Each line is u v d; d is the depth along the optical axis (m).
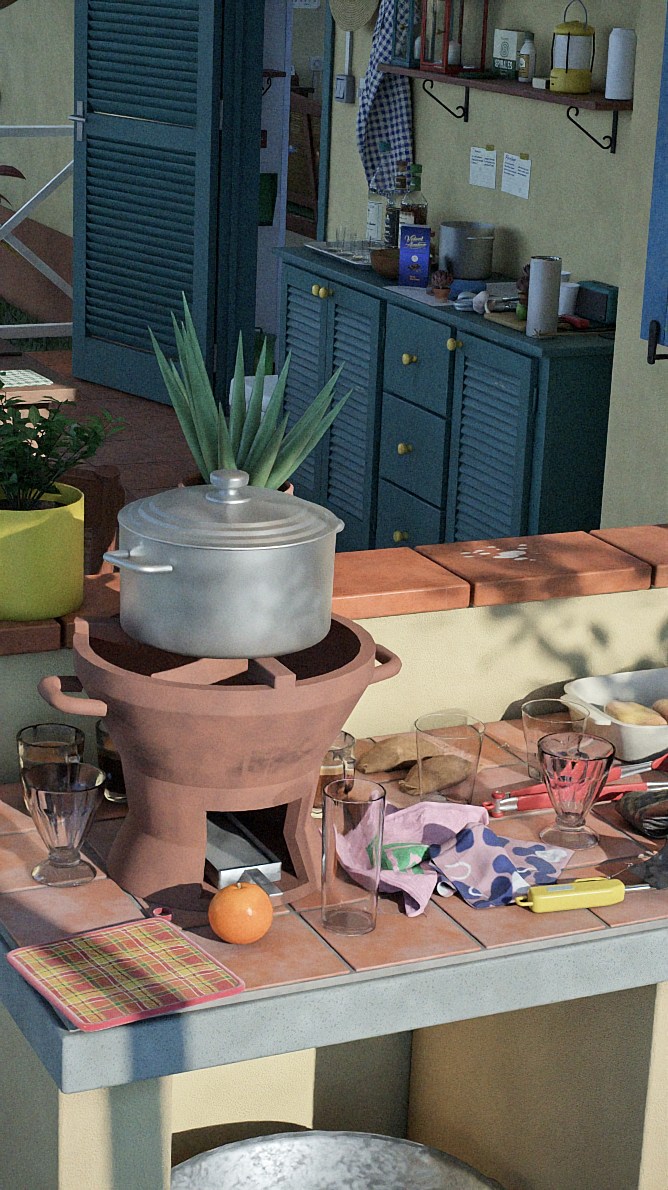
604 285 5.526
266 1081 2.977
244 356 8.262
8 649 2.619
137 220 8.379
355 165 7.012
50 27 9.615
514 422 5.345
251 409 2.811
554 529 5.342
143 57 8.168
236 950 2.280
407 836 2.524
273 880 2.412
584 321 5.411
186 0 7.931
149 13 8.120
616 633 3.009
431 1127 3.020
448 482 5.671
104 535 3.144
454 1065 2.939
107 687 2.301
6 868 2.449
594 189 5.748
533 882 2.463
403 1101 3.084
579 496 5.345
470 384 5.525
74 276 8.715
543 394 5.242
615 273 5.693
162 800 2.363
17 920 2.325
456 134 6.394
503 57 6.018
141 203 8.350
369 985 2.247
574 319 5.435
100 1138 2.210
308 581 2.310
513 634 2.939
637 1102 2.523
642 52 4.866
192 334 2.756
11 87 10.197
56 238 9.783
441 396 5.668
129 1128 2.221
